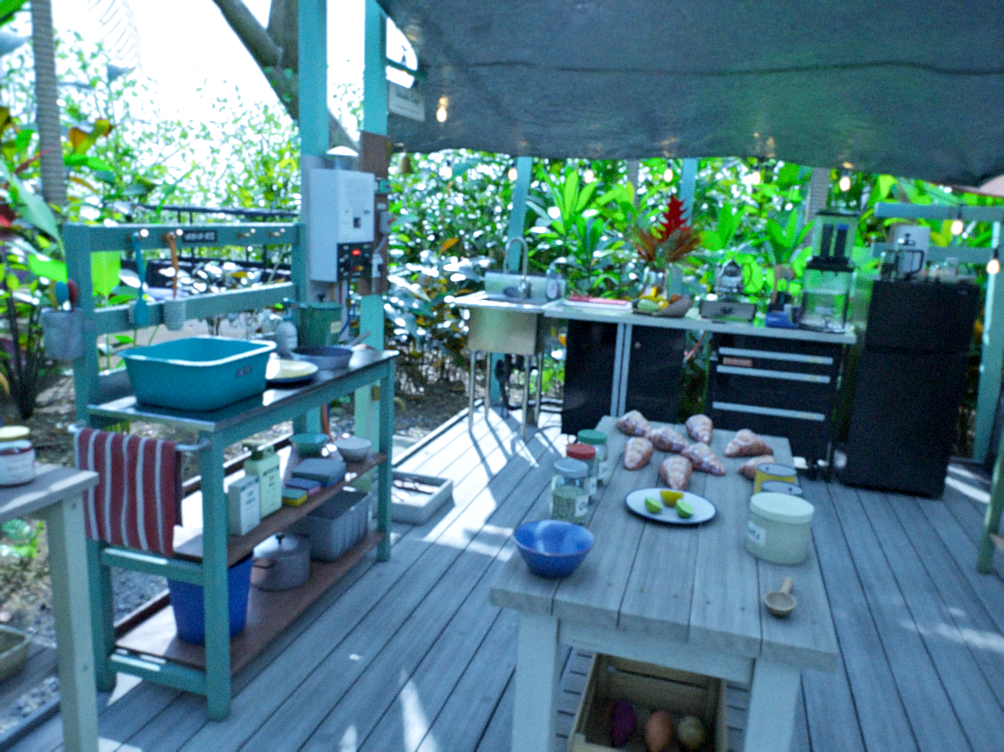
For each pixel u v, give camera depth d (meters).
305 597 2.540
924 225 6.433
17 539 3.400
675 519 1.610
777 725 1.255
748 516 1.655
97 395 2.057
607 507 1.663
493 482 4.068
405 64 4.033
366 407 3.627
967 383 5.976
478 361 7.750
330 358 2.574
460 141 5.390
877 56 3.409
